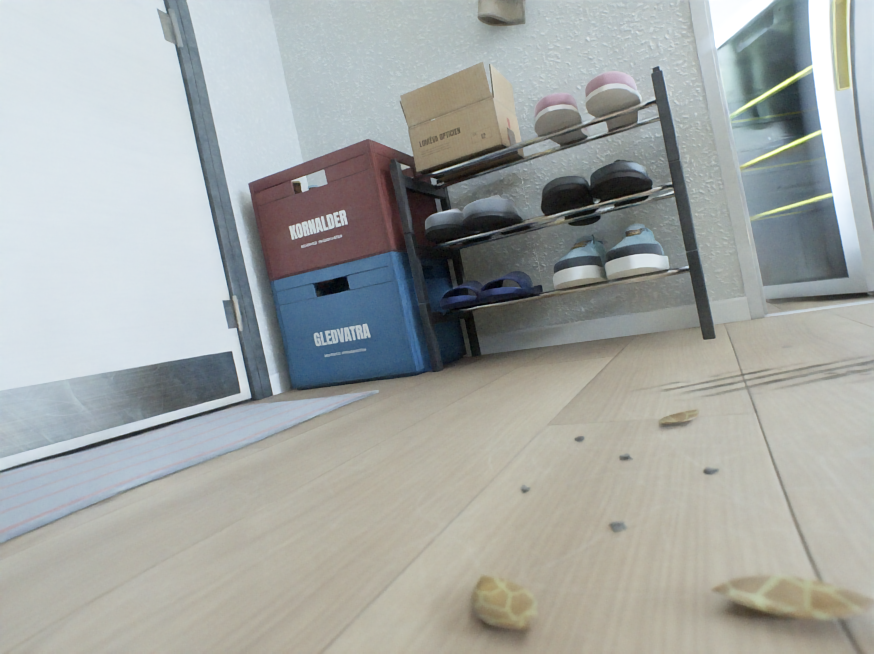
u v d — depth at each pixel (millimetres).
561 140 1236
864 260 1222
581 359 1028
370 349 1302
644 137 1268
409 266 1306
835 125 1222
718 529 273
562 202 1109
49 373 972
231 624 265
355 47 1590
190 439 869
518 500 361
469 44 1434
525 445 493
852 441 364
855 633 194
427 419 697
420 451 538
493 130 1185
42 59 1076
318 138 1685
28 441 928
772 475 329
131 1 1273
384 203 1252
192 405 1216
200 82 1388
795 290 1426
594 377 803
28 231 985
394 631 234
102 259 1093
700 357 814
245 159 1500
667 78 1233
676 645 195
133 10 1271
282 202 1372
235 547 368
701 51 1194
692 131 1222
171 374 1184
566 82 1333
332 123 1656
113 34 1213
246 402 1355
